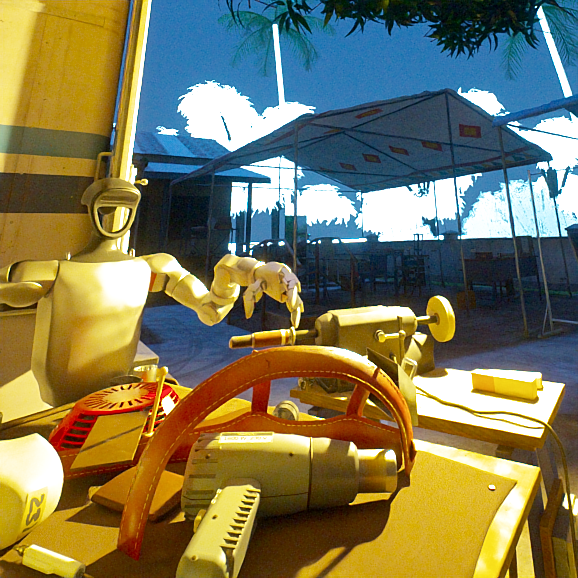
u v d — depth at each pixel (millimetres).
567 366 3775
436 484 513
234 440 479
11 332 1145
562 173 26683
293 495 453
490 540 419
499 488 502
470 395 1020
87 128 1371
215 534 377
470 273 7279
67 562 392
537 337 4861
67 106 1354
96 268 968
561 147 24922
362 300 6648
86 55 1424
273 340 1105
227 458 460
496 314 6346
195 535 377
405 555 402
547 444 1049
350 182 12672
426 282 11092
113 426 614
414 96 6720
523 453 880
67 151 1324
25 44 1331
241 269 982
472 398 1001
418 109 7896
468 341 4794
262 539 430
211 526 385
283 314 5176
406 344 1210
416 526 441
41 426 727
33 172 1261
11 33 1317
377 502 484
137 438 587
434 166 10162
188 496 440
